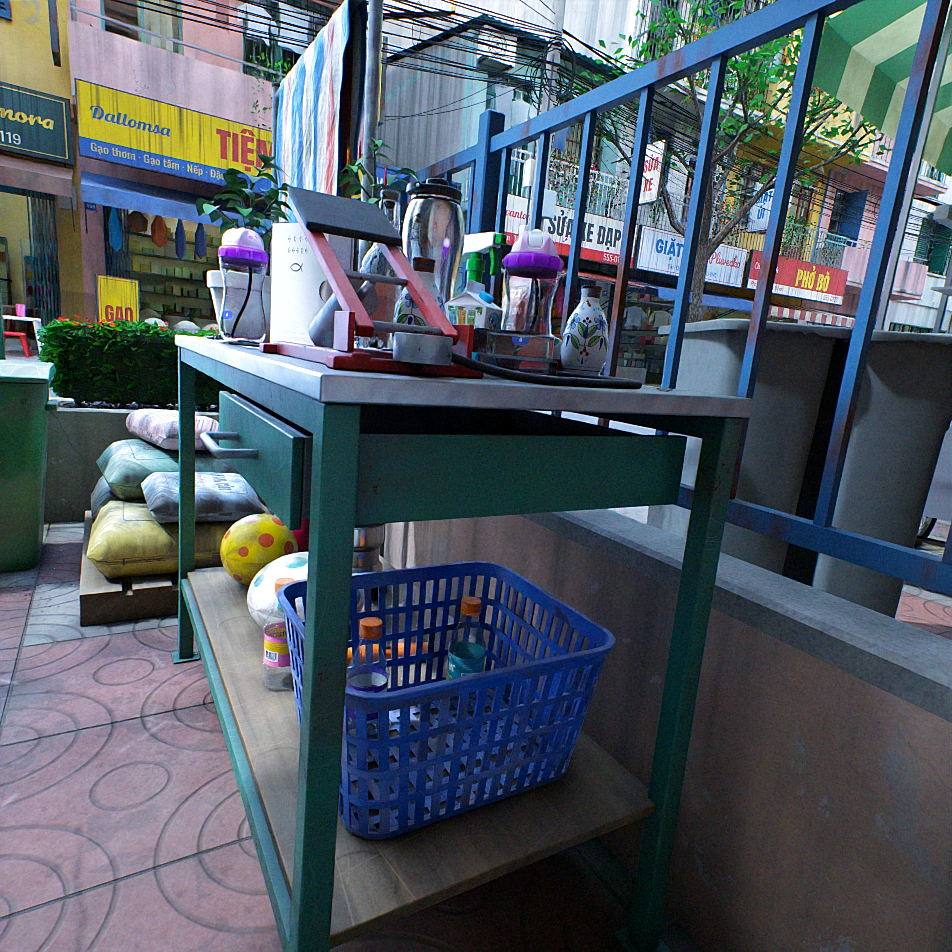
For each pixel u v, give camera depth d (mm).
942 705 615
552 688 918
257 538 1314
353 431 493
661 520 1694
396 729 917
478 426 1021
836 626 709
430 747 882
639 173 1013
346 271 631
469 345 601
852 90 2472
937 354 1339
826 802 716
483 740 908
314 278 826
